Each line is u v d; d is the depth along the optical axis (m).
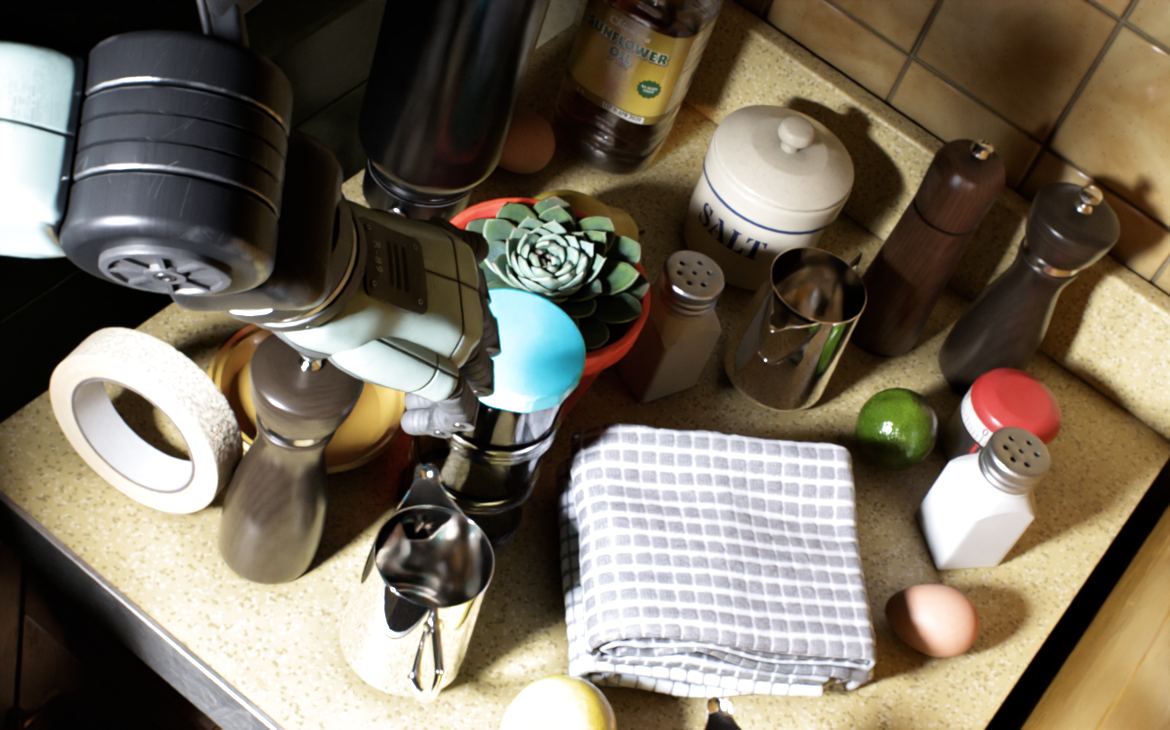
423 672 0.986
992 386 1.196
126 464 1.042
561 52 1.389
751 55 1.328
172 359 0.980
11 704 1.290
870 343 1.265
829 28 1.304
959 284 1.329
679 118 1.377
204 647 1.003
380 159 1.124
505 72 1.069
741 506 1.074
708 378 1.221
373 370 0.756
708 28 1.242
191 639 1.004
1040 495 1.232
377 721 1.002
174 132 0.608
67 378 1.003
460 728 1.012
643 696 1.055
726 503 1.070
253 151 0.622
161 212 0.600
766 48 1.316
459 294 0.789
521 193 1.284
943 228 1.184
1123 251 1.260
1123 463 1.271
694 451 1.082
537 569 1.091
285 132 0.648
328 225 0.688
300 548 1.015
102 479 1.053
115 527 1.035
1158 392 1.278
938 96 1.282
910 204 1.205
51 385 1.015
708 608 1.019
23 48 0.619
